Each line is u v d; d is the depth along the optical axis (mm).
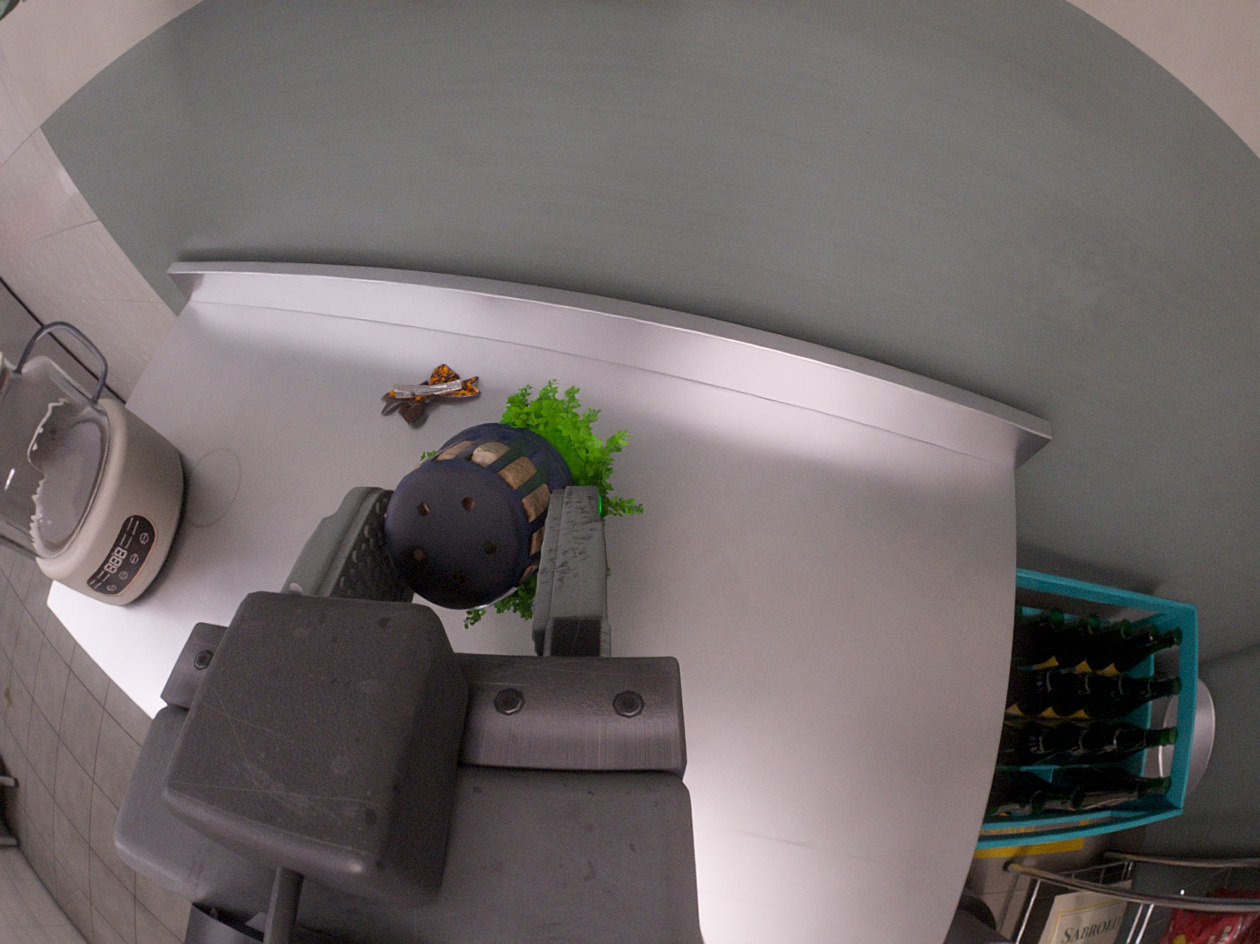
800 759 311
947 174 222
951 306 303
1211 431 263
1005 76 156
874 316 339
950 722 313
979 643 335
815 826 291
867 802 295
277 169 327
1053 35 121
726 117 240
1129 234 189
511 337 438
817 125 227
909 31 159
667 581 362
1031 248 236
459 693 68
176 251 454
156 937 704
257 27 197
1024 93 158
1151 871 601
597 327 398
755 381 404
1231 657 649
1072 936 575
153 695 316
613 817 60
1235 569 396
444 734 60
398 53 228
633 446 404
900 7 149
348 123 282
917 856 274
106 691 1048
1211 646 653
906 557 364
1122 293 224
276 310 482
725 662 339
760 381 402
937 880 263
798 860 281
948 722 313
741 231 311
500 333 437
